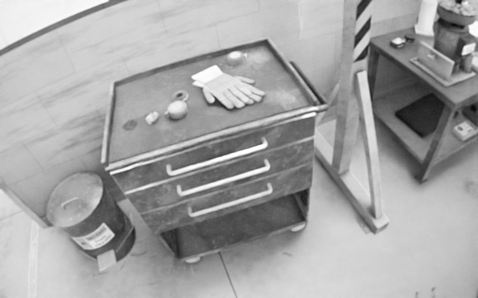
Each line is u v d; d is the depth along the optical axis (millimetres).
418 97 1940
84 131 1451
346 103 1310
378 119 1870
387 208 1563
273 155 1008
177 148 877
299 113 910
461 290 1168
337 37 1649
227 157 901
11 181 1444
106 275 1506
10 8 940
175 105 959
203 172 975
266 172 1059
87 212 1277
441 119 1318
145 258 1560
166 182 962
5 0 910
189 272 1479
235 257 1508
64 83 1250
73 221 1249
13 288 1467
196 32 1348
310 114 928
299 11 1459
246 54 1138
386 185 1665
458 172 1630
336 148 1569
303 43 1599
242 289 1385
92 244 1383
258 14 1396
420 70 1369
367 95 1213
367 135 1270
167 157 891
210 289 1404
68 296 1427
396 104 1919
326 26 1574
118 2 1124
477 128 1665
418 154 1607
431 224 1444
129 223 1619
